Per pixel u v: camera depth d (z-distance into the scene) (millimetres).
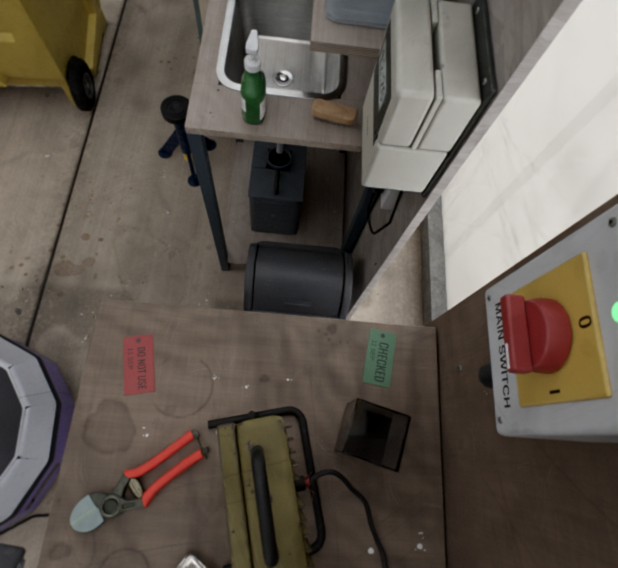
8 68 1586
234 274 1657
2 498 1149
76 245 1642
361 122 931
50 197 1700
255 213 1481
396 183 692
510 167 1229
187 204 1741
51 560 569
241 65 1097
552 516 404
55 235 1651
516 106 1225
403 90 516
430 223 1692
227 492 449
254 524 442
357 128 924
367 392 679
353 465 641
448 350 676
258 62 791
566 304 280
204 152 970
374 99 651
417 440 661
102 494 588
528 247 1105
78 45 1774
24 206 1678
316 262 1175
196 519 600
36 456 1200
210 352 679
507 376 346
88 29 1868
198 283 1633
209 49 963
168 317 692
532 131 1133
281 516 446
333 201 1690
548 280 301
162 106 1526
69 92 1749
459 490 597
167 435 633
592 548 353
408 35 546
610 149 851
